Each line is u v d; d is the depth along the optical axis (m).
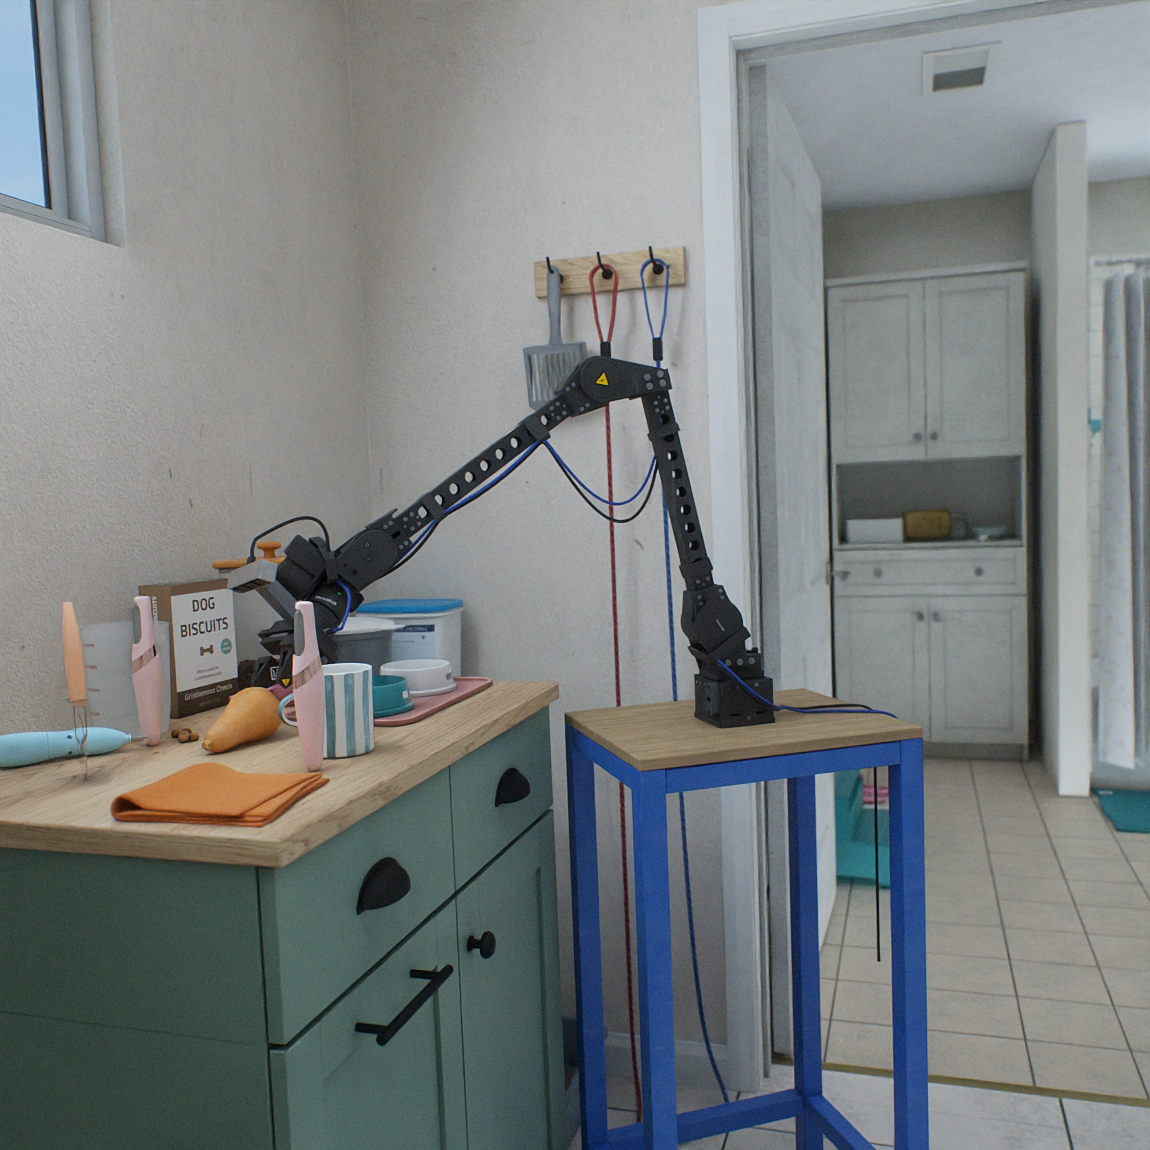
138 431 1.605
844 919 2.978
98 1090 1.058
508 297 2.167
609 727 1.614
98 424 1.527
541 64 2.108
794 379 2.450
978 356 4.444
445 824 1.335
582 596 2.174
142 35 1.626
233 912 0.995
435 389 2.230
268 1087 1.001
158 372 1.650
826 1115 1.821
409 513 1.472
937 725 4.605
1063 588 3.963
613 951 2.218
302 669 1.181
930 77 3.335
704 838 2.142
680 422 2.087
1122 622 3.917
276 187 1.965
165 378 1.665
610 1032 2.233
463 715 1.479
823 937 2.821
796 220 2.507
